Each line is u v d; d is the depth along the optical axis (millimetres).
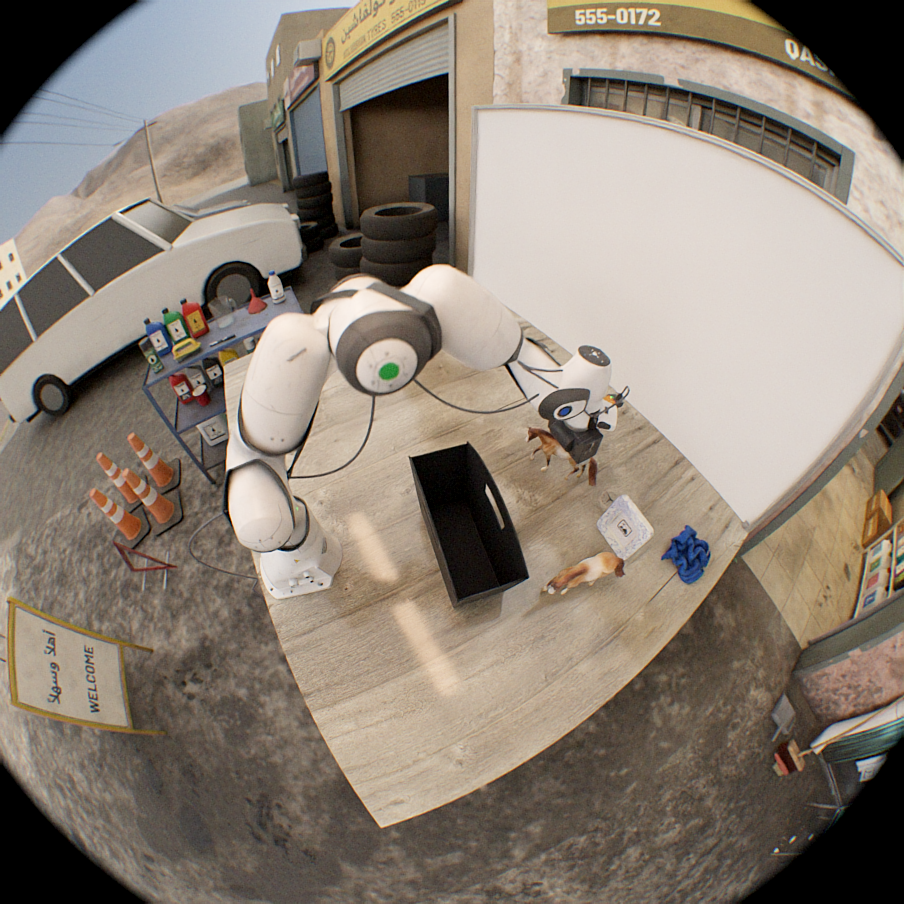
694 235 627
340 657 646
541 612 711
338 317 376
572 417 652
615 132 620
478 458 718
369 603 730
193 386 1629
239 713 1073
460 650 663
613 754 964
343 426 1067
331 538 780
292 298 1652
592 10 450
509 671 629
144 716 913
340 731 537
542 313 1352
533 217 1115
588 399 633
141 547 1556
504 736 535
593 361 594
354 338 341
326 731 533
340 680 612
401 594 745
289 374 380
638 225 767
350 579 765
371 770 482
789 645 1063
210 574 1509
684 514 847
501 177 1125
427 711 576
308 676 611
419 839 751
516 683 611
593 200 850
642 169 637
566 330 1274
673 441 1009
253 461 500
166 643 1221
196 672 1161
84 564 1399
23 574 1164
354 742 523
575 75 893
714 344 734
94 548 1490
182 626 1301
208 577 1497
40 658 460
